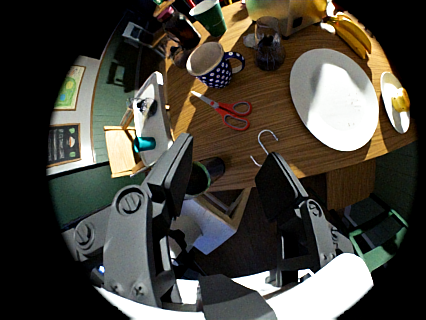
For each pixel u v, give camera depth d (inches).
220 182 11.34
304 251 38.43
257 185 3.10
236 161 10.31
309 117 7.01
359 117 5.33
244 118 8.89
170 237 12.79
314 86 6.42
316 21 3.42
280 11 3.09
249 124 8.94
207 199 50.03
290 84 6.74
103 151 34.26
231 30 7.31
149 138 13.08
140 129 15.32
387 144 4.26
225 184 11.19
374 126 4.48
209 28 6.45
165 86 46.63
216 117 10.11
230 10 6.23
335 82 5.54
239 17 6.42
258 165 9.49
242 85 8.68
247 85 8.54
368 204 16.20
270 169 2.59
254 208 42.91
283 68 7.12
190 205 17.00
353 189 14.78
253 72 8.07
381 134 4.53
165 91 47.14
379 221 6.85
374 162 11.79
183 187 1.98
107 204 33.60
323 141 6.80
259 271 51.53
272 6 2.94
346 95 5.42
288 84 7.38
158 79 11.48
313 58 5.49
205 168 7.25
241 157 10.08
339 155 6.99
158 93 11.79
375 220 7.76
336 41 3.96
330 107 6.33
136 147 12.28
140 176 60.38
